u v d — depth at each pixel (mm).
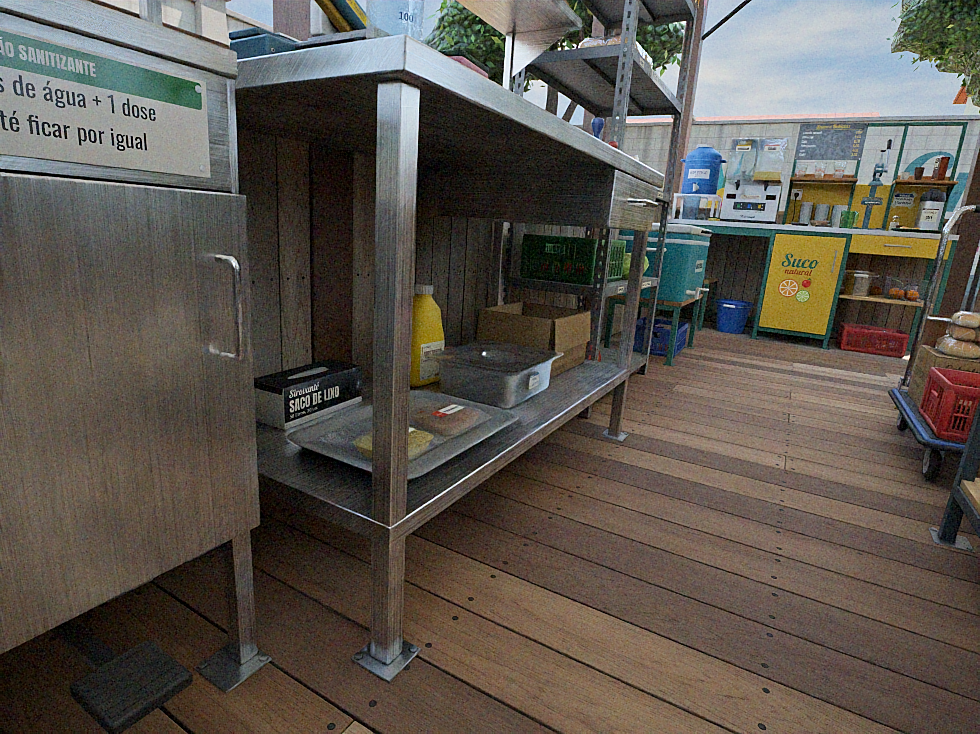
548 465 1607
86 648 640
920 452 1920
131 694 576
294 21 1235
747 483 1574
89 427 548
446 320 1938
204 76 599
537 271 2065
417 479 919
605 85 2146
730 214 4205
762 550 1234
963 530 1374
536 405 1358
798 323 3918
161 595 951
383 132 648
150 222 564
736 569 1149
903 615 1030
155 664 619
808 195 4231
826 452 1860
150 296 578
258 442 1023
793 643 940
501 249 1955
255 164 1166
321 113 859
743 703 807
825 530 1333
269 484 895
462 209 1512
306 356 1395
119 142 536
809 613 1021
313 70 658
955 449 1551
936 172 3714
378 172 663
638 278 1725
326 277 1388
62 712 713
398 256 676
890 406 2496
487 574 1078
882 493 1567
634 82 2141
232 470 710
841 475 1674
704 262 3364
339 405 1228
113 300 546
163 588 972
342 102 769
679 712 785
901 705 818
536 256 2063
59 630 664
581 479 1529
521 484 1475
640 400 2323
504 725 747
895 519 1411
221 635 871
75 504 549
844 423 2195
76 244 509
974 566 1211
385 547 782
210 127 616
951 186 3735
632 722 764
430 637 901
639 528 1289
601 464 1640
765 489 1542
